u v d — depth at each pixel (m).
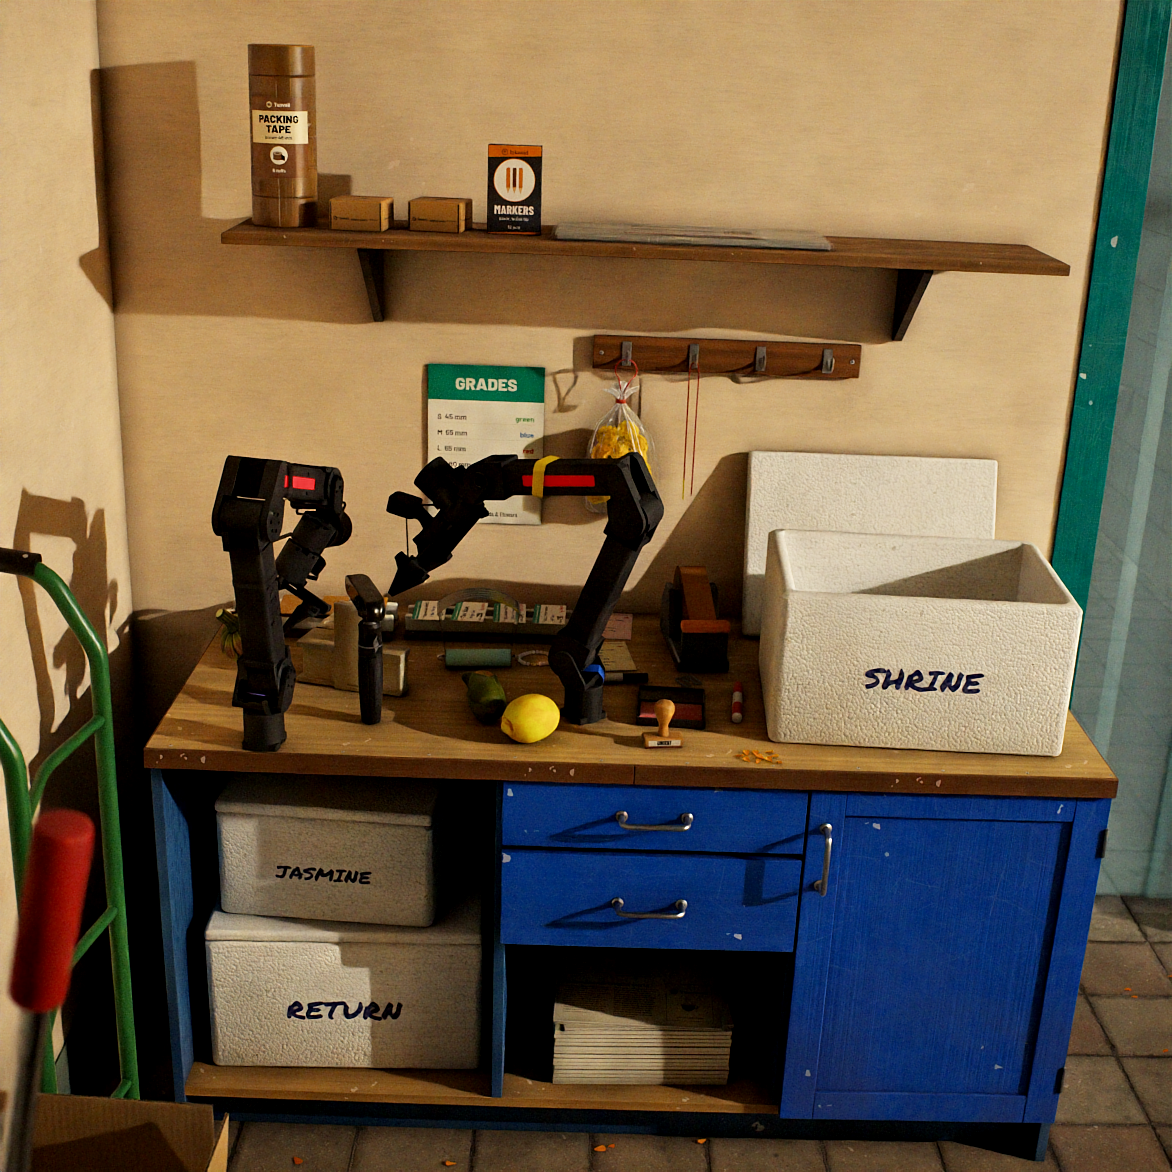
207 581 2.894
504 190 2.500
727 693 2.570
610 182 2.651
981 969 2.446
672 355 2.737
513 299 2.718
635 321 2.732
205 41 2.570
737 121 2.617
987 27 2.566
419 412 2.786
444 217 2.503
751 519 2.794
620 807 2.340
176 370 2.759
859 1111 2.532
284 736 2.321
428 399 2.773
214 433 2.798
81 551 2.596
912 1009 2.471
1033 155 2.636
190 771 2.520
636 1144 2.604
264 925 2.522
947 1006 2.470
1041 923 2.418
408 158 2.636
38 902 0.722
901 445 2.809
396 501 2.440
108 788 2.019
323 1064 2.593
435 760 2.300
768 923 2.409
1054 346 2.748
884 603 2.307
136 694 2.959
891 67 2.588
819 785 2.316
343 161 2.638
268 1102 2.605
